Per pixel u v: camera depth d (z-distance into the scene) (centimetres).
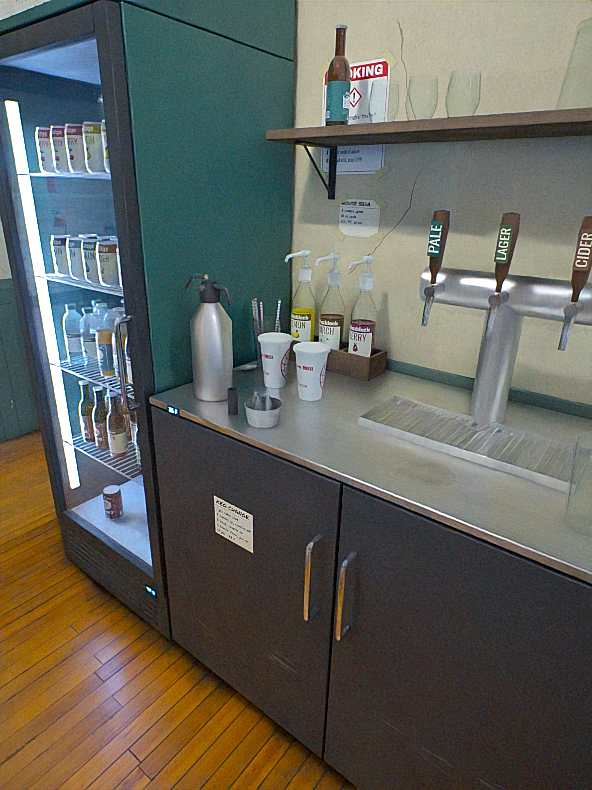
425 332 144.8
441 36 120.5
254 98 135.1
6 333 282.5
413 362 150.0
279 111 143.7
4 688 150.1
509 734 88.4
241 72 129.4
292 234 163.9
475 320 134.9
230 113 129.8
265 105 138.9
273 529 112.8
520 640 81.6
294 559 111.2
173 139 118.2
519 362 130.9
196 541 134.4
